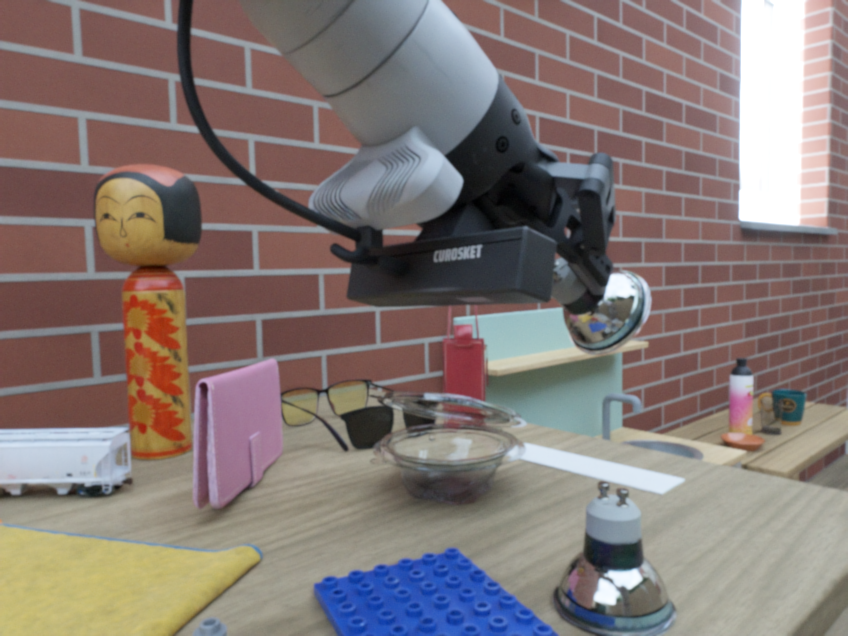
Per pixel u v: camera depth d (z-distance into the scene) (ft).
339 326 3.296
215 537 1.458
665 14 5.426
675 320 5.765
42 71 2.358
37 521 1.578
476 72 0.943
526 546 1.375
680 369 5.868
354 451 2.132
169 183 2.007
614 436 4.697
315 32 0.835
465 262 0.964
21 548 1.399
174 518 1.578
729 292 6.527
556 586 1.200
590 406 4.653
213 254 2.826
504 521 1.514
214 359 2.849
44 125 2.369
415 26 0.874
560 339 4.372
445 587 1.163
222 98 2.826
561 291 1.303
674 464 1.917
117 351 2.572
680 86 5.654
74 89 2.431
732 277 6.562
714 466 1.890
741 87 6.527
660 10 5.367
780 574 1.227
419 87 0.898
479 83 0.947
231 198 2.873
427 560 1.248
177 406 2.113
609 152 4.930
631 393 5.295
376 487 1.772
